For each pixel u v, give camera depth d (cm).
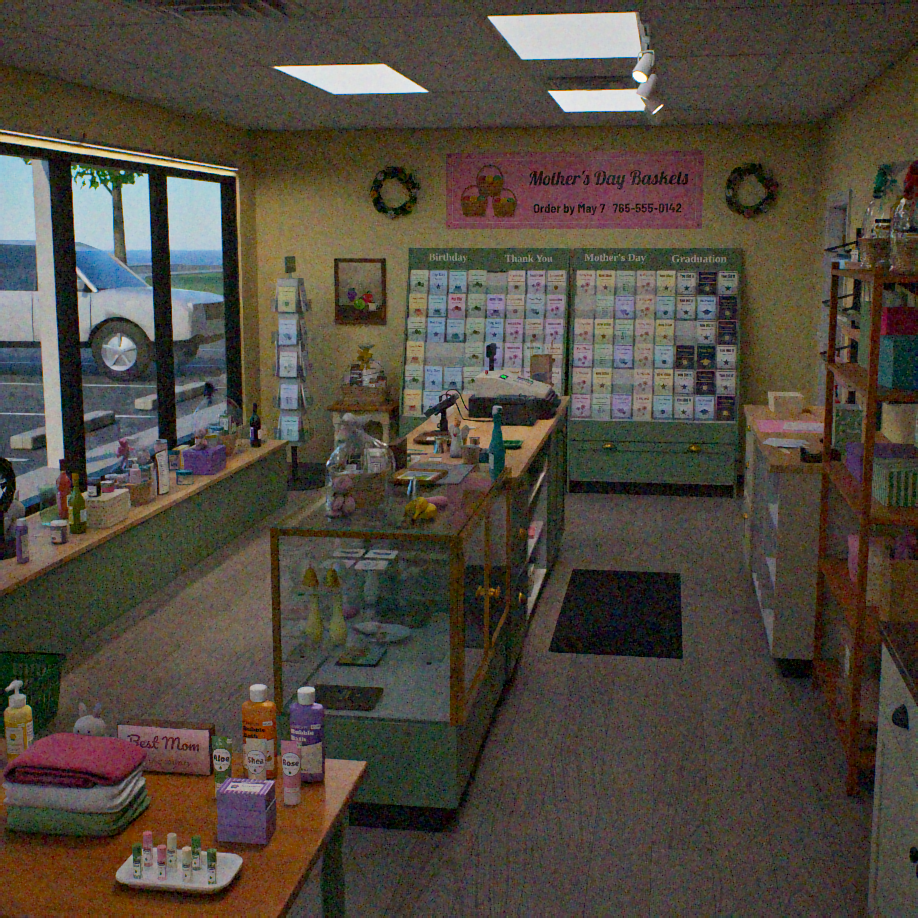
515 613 526.0
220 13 457.8
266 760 258.6
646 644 584.3
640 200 938.8
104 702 513.8
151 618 628.4
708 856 385.1
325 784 257.1
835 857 384.5
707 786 434.6
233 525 794.0
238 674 547.0
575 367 937.0
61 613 569.3
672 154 930.1
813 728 486.4
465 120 893.0
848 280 747.1
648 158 933.3
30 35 525.1
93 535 607.4
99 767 233.1
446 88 706.6
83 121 694.5
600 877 372.4
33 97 639.6
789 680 539.6
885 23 496.9
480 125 931.2
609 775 443.5
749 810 416.2
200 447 766.4
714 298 926.4
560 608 645.5
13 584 522.5
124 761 238.4
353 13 474.2
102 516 621.7
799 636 537.5
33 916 207.1
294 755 246.7
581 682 537.1
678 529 822.7
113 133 732.0
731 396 913.9
